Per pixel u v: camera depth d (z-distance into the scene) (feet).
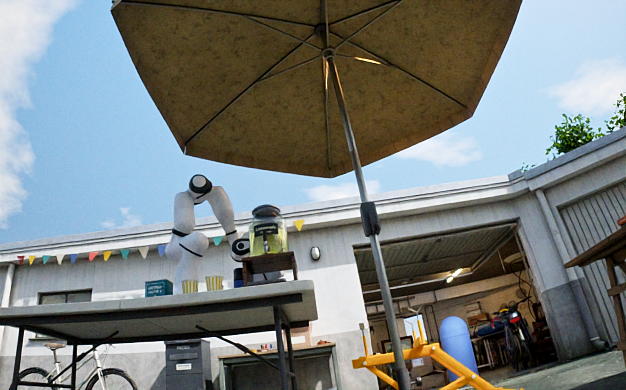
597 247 5.586
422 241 16.543
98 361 12.228
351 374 13.610
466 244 18.414
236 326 6.022
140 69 6.513
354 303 14.983
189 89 7.663
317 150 10.285
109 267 16.276
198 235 5.759
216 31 6.810
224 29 6.852
